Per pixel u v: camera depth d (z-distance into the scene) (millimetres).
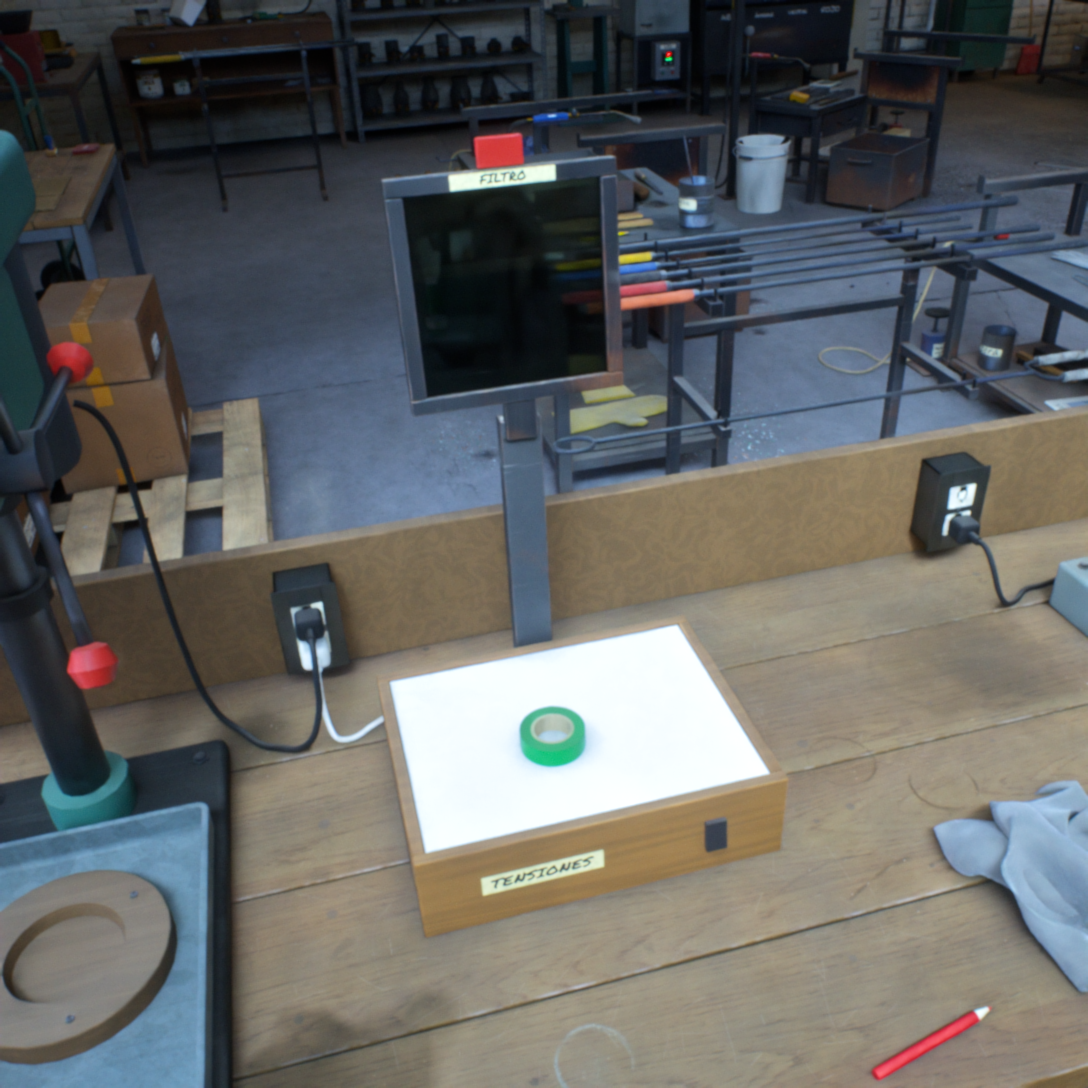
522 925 927
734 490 1273
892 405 2774
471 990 875
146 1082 783
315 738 1099
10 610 865
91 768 981
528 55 8113
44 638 901
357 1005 868
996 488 1382
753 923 919
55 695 927
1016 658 1207
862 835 997
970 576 1349
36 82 5765
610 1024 843
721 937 908
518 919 933
